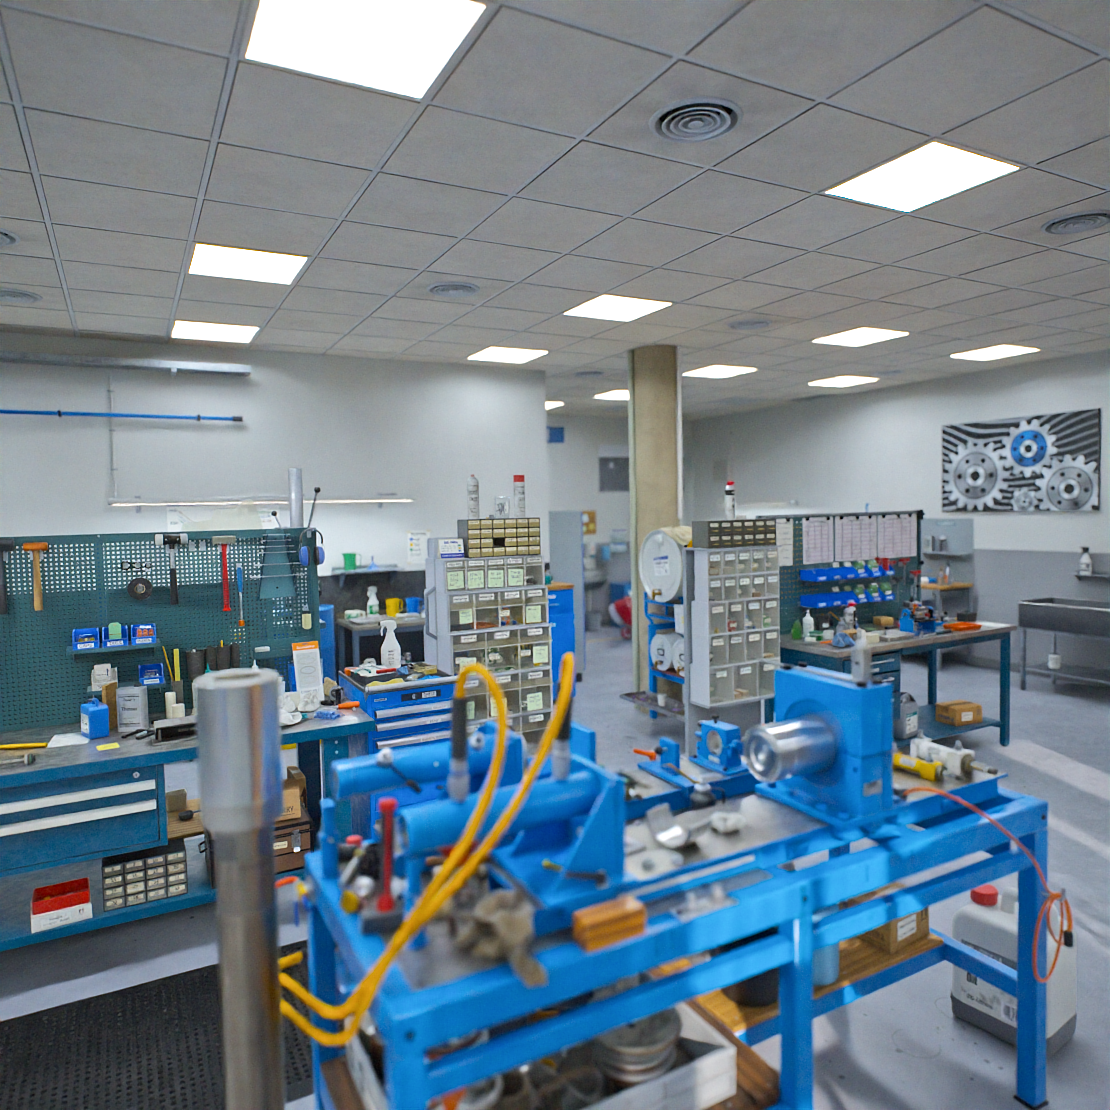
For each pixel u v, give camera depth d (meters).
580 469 11.997
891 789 2.136
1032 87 2.681
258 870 1.720
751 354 7.363
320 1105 2.110
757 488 11.715
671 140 2.984
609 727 6.660
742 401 10.687
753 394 10.062
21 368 5.903
